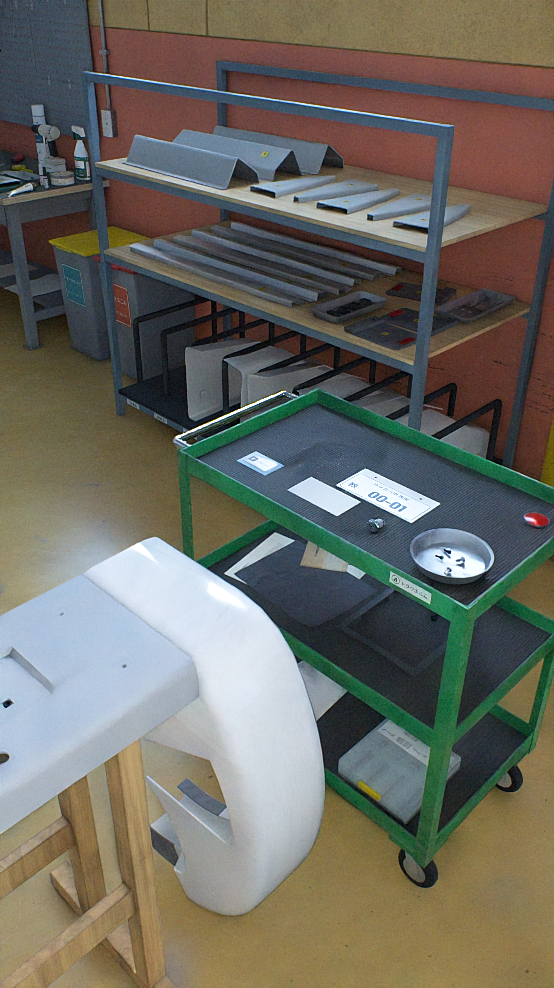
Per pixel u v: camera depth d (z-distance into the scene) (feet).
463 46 9.075
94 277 13.487
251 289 9.760
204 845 4.953
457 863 6.365
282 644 4.516
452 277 10.273
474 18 8.874
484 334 10.257
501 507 5.644
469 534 5.158
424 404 10.421
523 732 6.731
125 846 4.651
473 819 6.696
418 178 10.085
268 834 4.482
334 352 11.517
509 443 10.436
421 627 6.174
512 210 8.807
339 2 9.948
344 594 6.479
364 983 5.604
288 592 6.486
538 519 5.481
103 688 3.999
